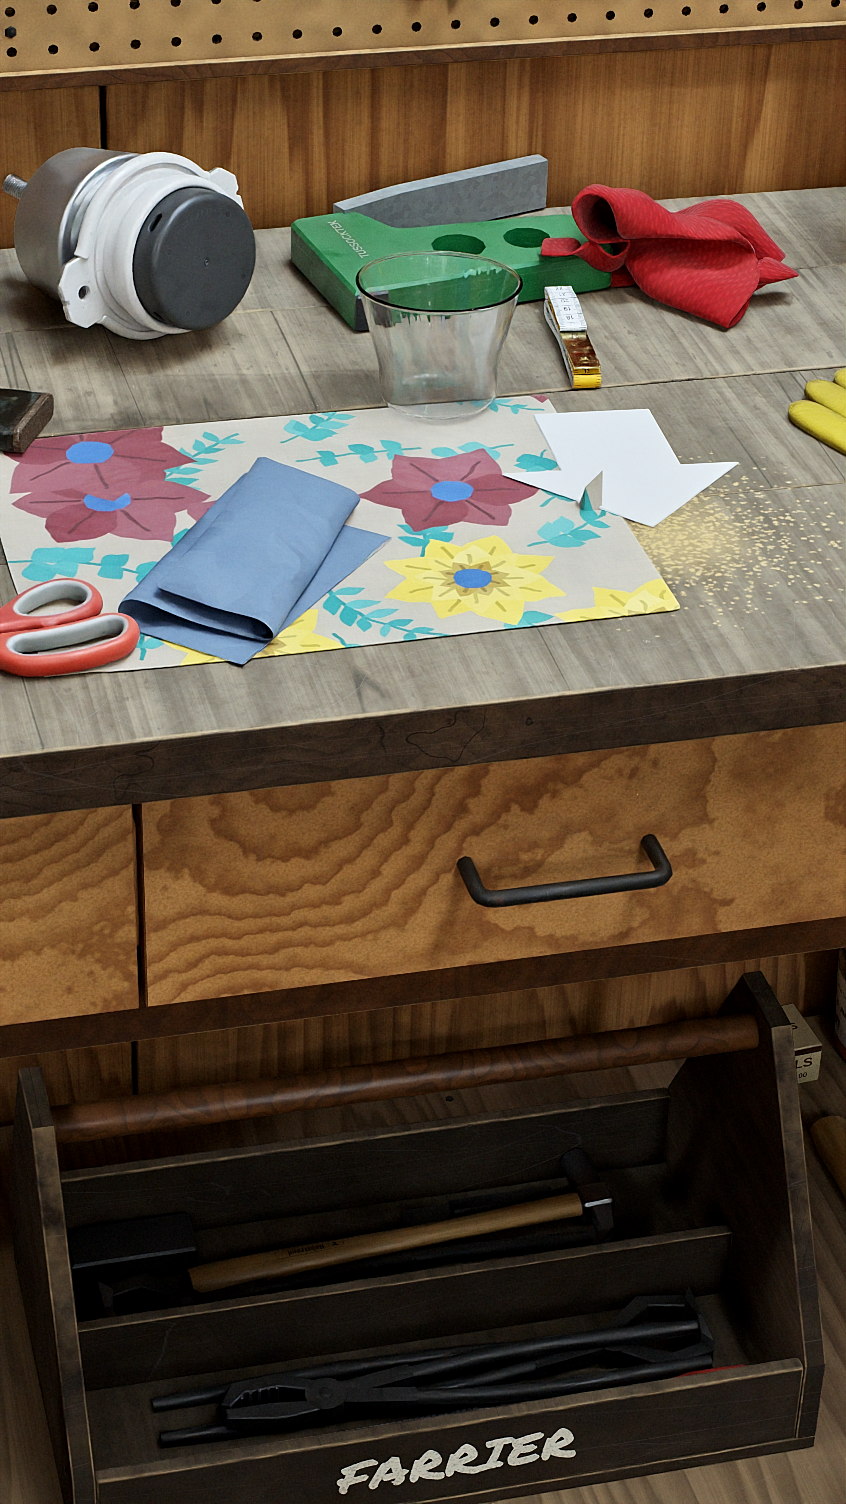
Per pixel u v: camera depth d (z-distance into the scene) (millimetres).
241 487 1625
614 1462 2018
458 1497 2000
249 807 1539
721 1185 2151
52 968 1563
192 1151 2298
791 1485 2030
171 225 1752
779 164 2059
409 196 1950
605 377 1806
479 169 1979
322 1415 2031
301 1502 1966
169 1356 2068
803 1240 2012
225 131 1950
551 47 1942
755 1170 2071
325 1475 1958
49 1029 1611
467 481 1689
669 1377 2067
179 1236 2164
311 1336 2090
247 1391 2038
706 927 1655
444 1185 2239
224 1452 1936
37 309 1865
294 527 1594
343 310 1856
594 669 1530
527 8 1928
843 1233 2240
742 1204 2108
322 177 1984
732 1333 2133
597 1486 2025
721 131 2036
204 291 1786
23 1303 2149
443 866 1589
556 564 1615
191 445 1717
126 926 1560
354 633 1550
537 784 1575
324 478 1688
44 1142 1902
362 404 1769
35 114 1913
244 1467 1936
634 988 2423
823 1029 2442
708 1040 2023
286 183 1980
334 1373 2074
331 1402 2031
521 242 1921
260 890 1568
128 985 1581
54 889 1537
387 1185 2225
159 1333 2054
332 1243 2170
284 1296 2069
